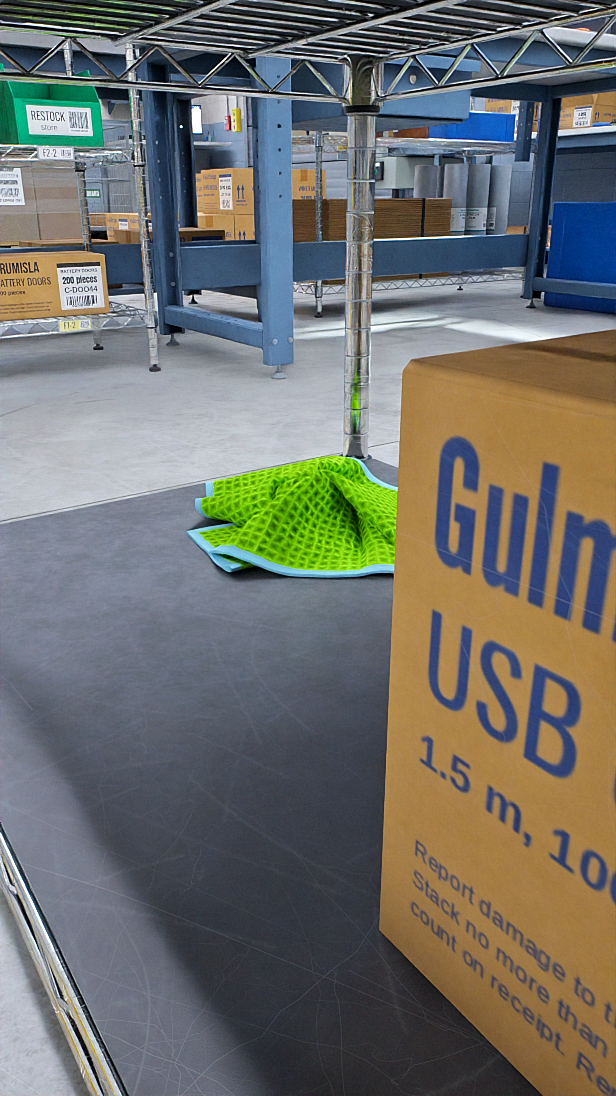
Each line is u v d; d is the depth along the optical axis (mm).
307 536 593
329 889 308
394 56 671
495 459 191
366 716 410
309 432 1682
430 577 220
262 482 638
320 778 366
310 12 529
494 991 241
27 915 303
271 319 2103
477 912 238
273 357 2143
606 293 3202
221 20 544
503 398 185
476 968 245
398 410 1852
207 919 295
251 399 1962
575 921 206
